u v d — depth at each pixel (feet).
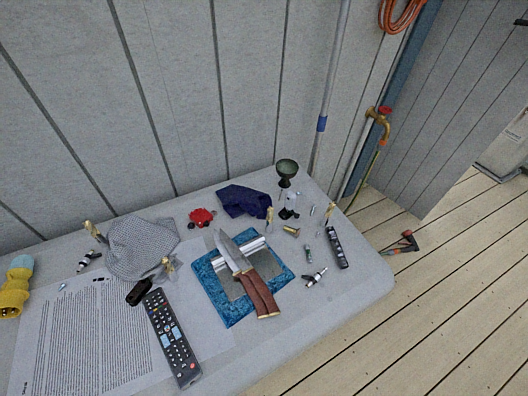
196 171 2.869
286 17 2.196
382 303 3.895
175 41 1.887
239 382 1.655
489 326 3.757
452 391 3.214
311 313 1.937
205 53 2.048
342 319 1.978
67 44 1.609
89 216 2.586
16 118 1.742
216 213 2.479
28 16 1.447
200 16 1.855
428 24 2.977
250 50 2.211
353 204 5.185
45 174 2.091
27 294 1.845
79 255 2.143
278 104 2.820
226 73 2.248
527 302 4.029
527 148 5.253
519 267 4.435
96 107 1.934
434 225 4.942
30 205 2.209
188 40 1.924
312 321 1.909
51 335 1.748
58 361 1.654
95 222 2.674
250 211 2.419
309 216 2.547
